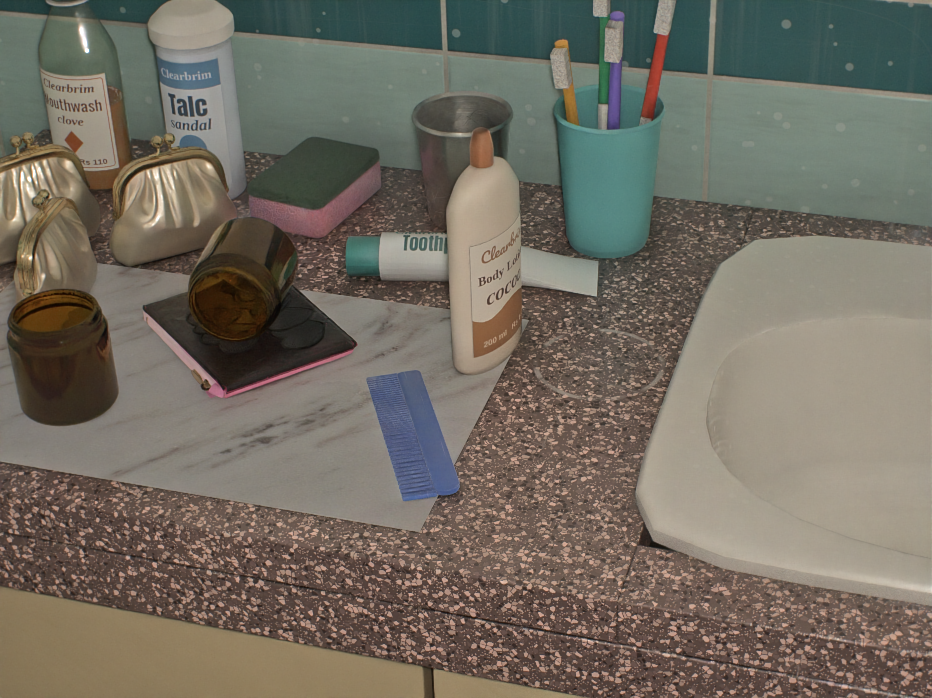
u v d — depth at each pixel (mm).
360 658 1022
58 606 1077
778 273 1185
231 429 1069
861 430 1175
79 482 1030
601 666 953
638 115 1232
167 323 1152
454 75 1310
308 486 1017
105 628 1075
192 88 1269
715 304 1154
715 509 969
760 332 1126
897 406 1166
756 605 918
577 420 1067
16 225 1237
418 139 1250
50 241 1151
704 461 1007
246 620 1018
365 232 1278
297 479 1023
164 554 1009
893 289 1162
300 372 1120
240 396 1099
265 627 1016
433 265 1195
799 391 1158
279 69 1352
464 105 1282
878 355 1149
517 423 1066
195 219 1242
